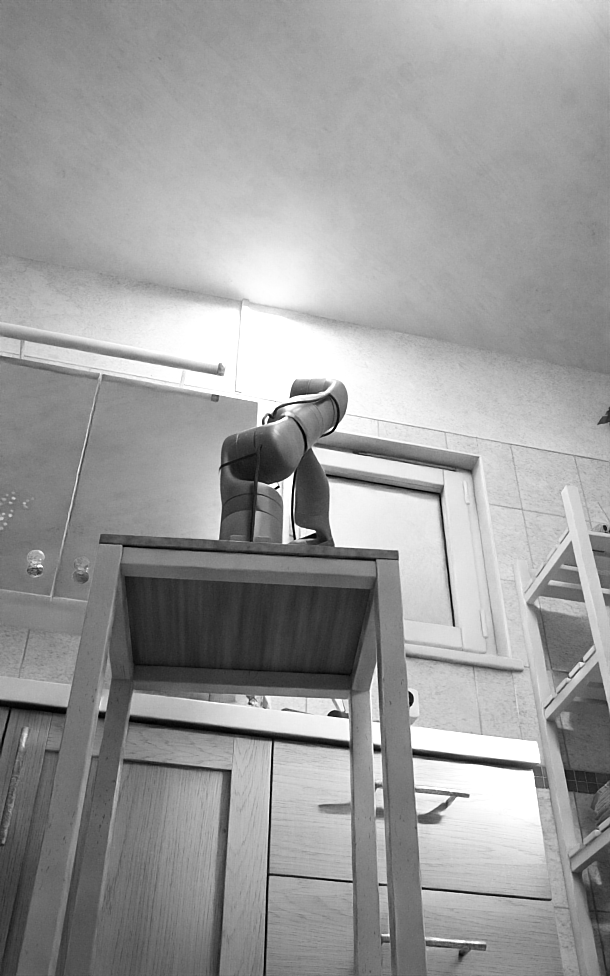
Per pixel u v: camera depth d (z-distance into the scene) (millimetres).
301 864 1398
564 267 2884
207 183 2679
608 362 3164
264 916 1338
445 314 3018
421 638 2349
